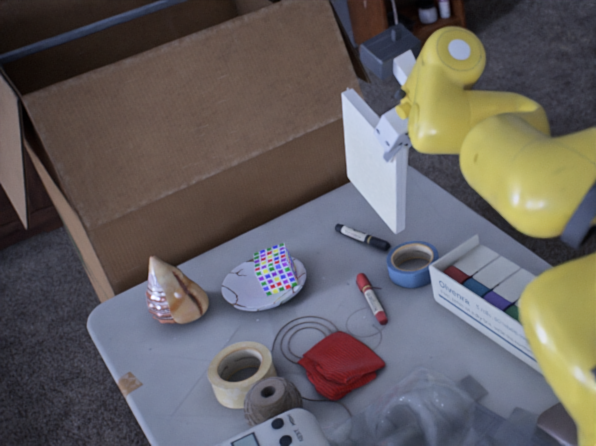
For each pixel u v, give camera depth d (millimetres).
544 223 729
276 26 1705
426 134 956
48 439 2418
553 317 663
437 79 970
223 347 1552
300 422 1246
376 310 1552
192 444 1383
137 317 1650
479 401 1376
